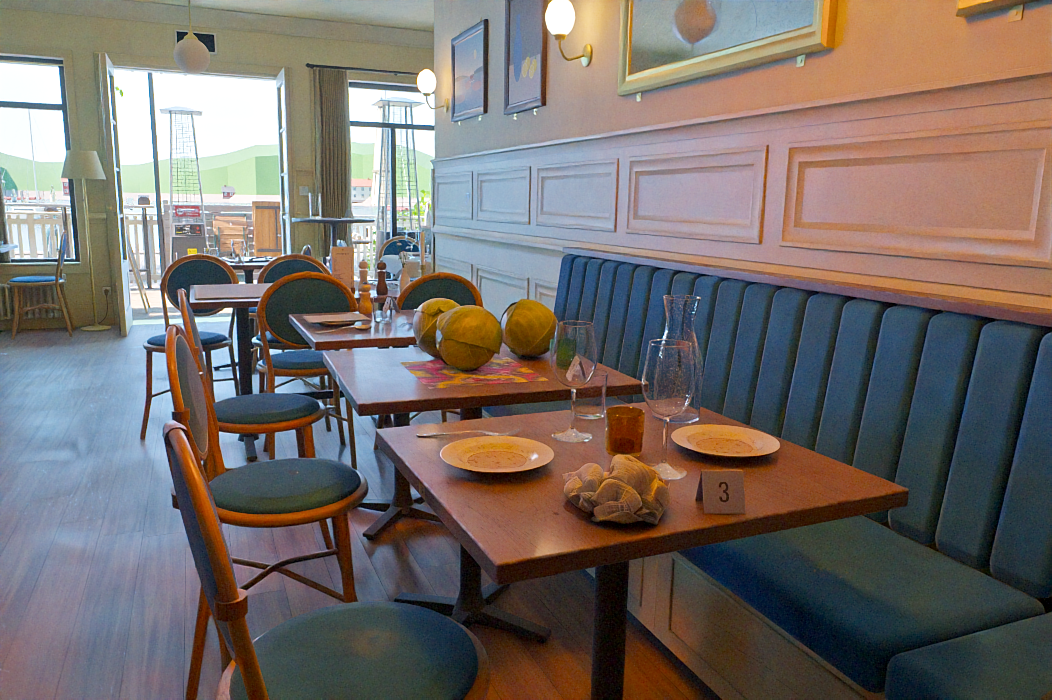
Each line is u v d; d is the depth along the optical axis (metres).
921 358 1.714
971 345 1.609
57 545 2.664
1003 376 1.534
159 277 10.170
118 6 6.699
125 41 6.827
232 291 3.605
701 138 2.582
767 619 1.624
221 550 0.897
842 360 1.909
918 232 1.827
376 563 2.576
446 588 2.418
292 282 3.200
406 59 7.768
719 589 1.770
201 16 6.959
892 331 1.782
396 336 2.531
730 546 1.658
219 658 2.029
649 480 1.115
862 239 1.979
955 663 1.240
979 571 1.693
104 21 6.742
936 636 1.339
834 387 1.925
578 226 3.425
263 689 0.950
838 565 1.572
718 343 2.353
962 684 1.185
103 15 6.721
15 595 2.328
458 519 1.085
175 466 1.034
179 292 2.483
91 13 6.684
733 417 2.262
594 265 3.108
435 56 5.282
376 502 2.979
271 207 9.949
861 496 1.200
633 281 2.832
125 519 2.888
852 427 1.869
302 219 4.702
